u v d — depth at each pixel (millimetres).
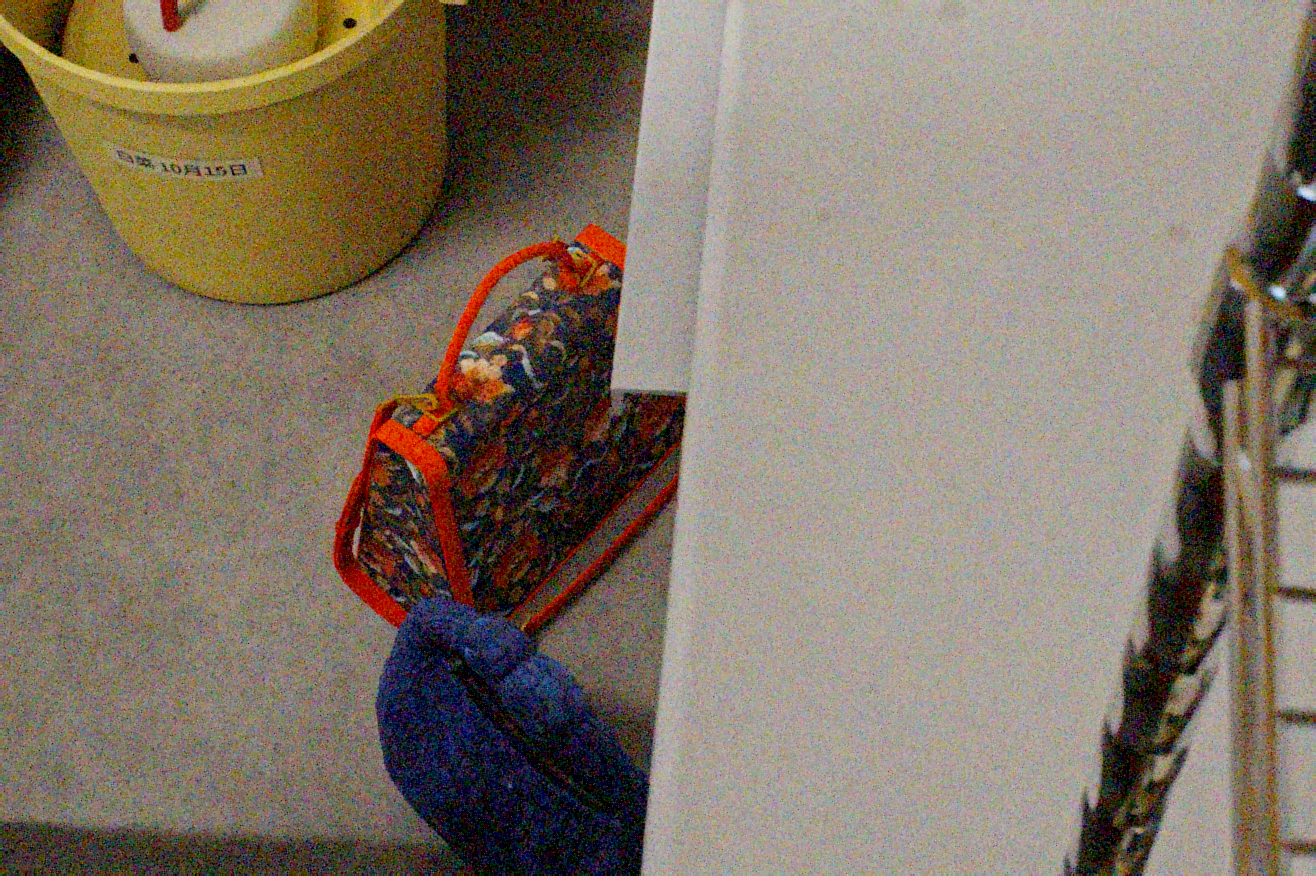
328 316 2131
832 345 1114
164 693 1966
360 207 2050
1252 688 485
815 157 1162
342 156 1973
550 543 1992
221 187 1958
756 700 1033
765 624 1050
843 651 1044
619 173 2205
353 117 1940
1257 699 467
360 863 1903
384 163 2026
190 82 1993
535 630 1996
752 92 1179
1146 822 735
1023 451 1090
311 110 1899
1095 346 1116
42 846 1905
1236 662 499
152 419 2082
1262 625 472
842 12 1202
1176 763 704
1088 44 1195
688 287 1150
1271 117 1177
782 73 1185
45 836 1909
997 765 1021
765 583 1059
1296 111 463
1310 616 1055
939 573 1062
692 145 1188
